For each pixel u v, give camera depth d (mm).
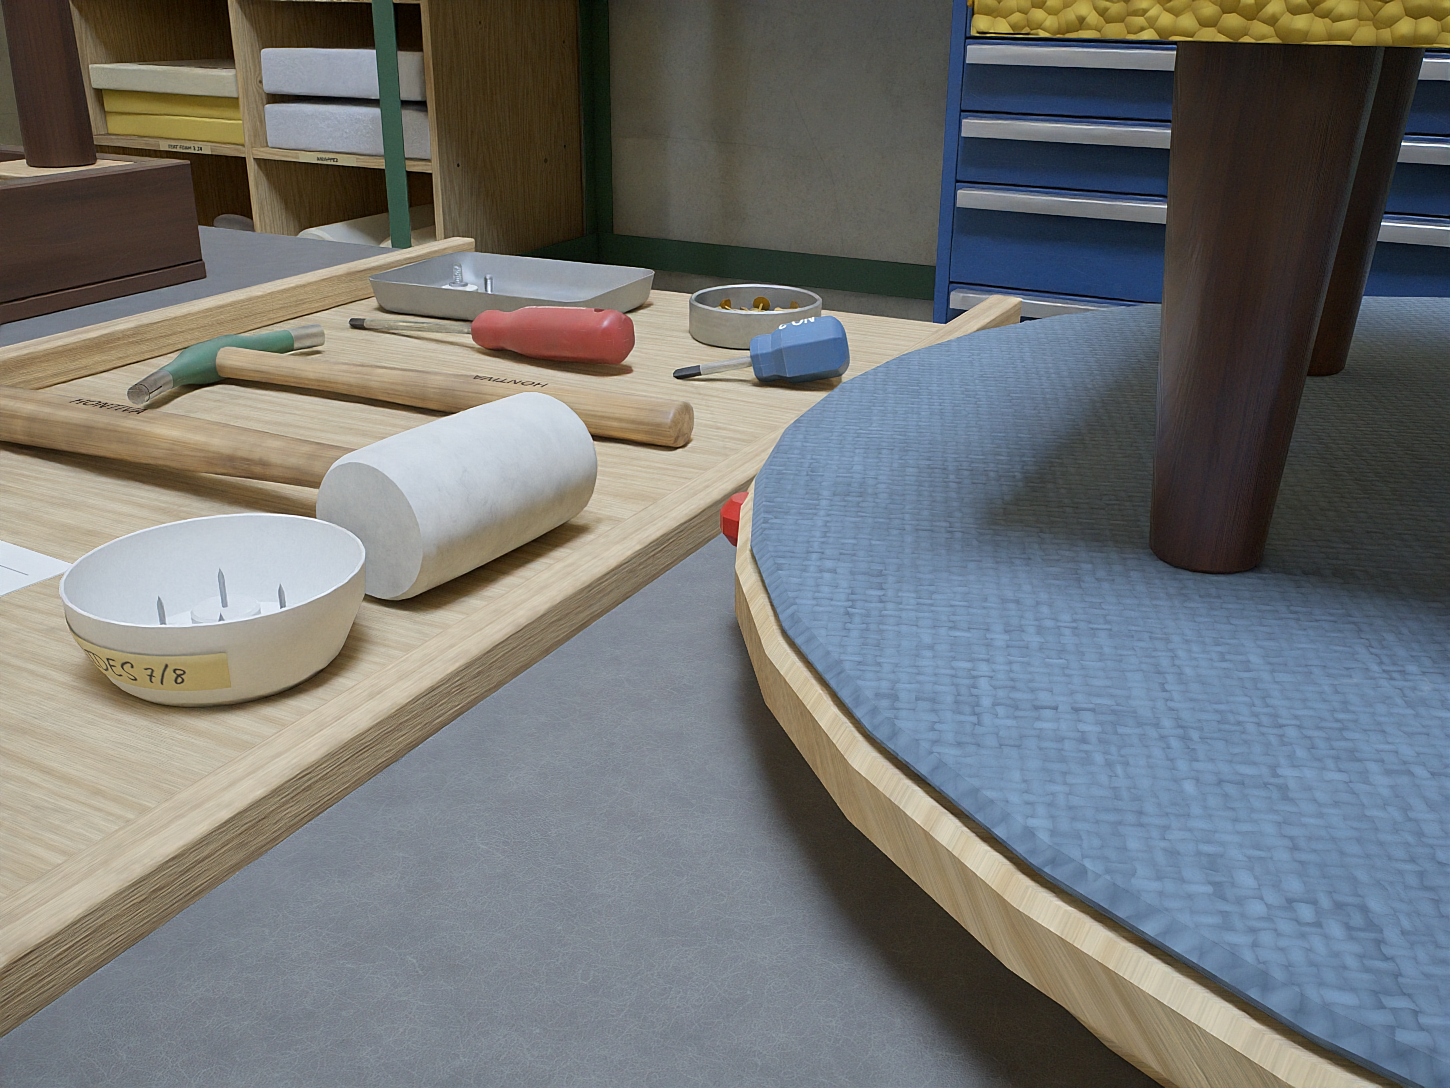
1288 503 399
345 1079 269
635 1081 269
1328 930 220
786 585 343
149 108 3082
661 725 396
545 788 365
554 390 668
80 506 576
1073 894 237
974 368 533
